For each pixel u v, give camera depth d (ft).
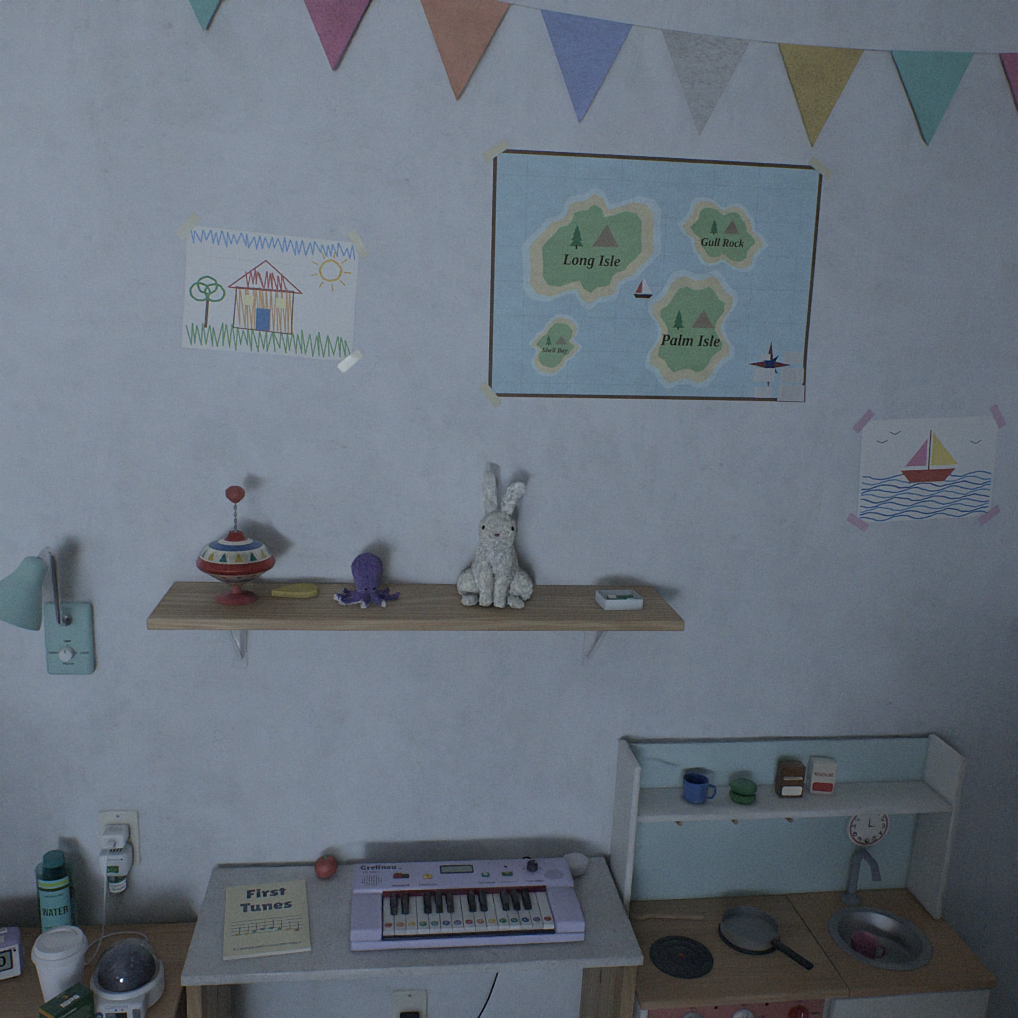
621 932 5.770
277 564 5.898
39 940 5.379
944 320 6.134
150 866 6.219
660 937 6.252
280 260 5.508
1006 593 6.631
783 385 6.069
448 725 6.283
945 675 6.708
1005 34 5.786
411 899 5.778
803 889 6.814
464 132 5.496
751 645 6.452
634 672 6.379
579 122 5.510
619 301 5.819
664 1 5.484
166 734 6.039
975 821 7.015
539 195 5.623
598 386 5.921
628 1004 5.682
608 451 6.024
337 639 6.054
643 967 5.954
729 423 6.090
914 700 6.717
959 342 6.180
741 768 6.528
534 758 6.418
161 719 6.013
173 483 5.707
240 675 6.020
